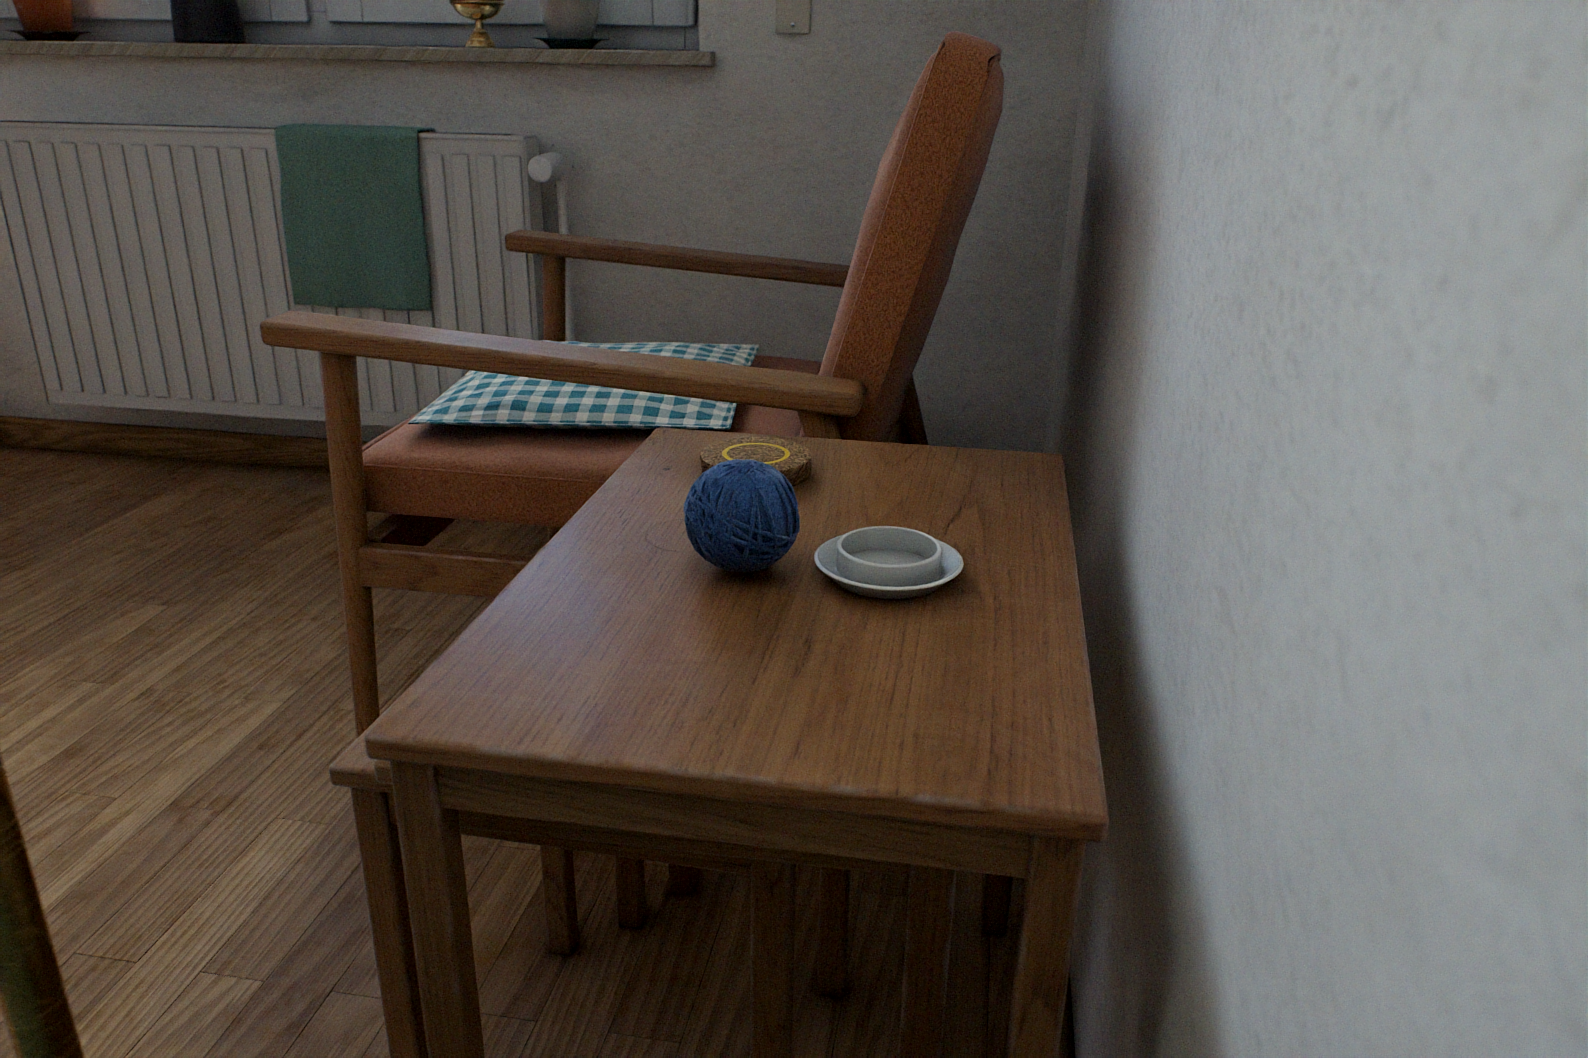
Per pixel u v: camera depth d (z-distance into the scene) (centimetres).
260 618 189.4
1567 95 25.5
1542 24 26.9
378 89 224.3
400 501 136.1
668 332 232.2
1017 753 60.8
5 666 173.8
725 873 132.4
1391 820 32.3
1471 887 27.1
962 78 109.4
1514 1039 24.5
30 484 245.0
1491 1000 25.7
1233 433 56.6
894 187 114.2
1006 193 211.8
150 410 259.1
